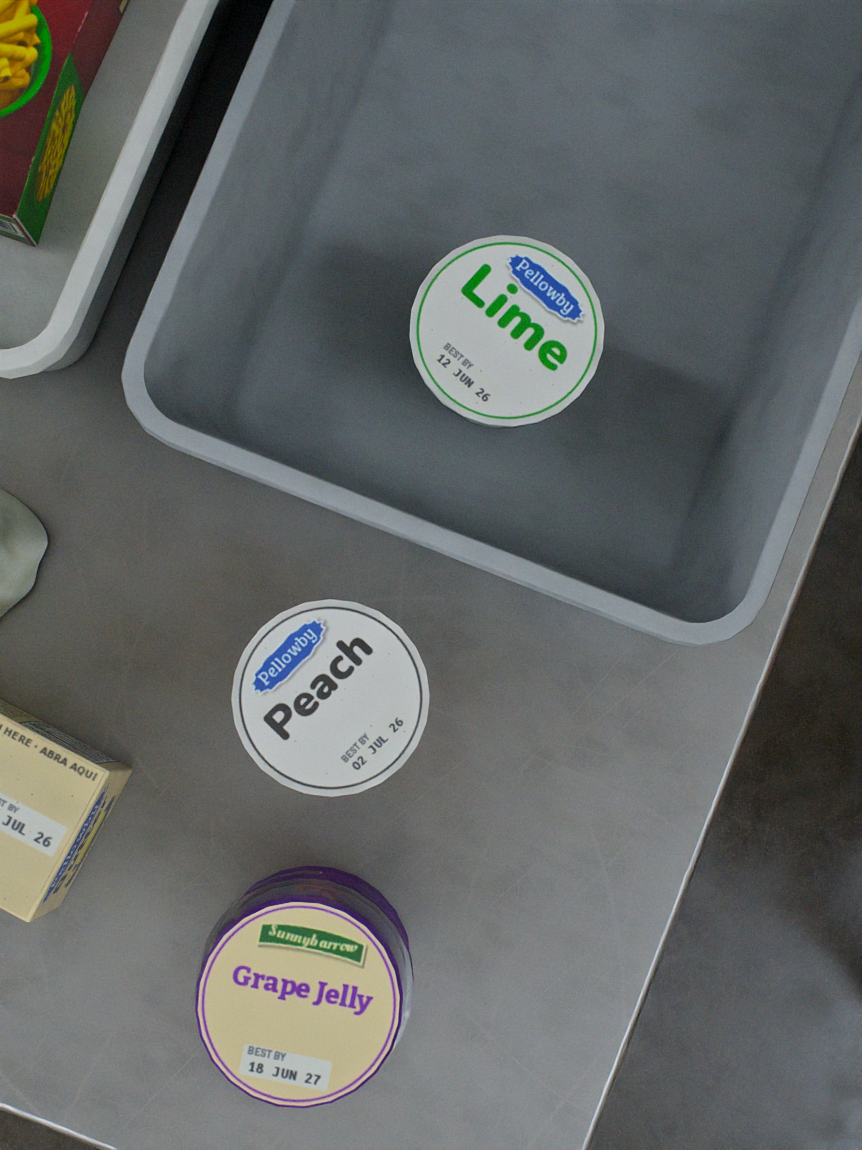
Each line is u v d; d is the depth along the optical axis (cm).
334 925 64.0
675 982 162.6
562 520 77.1
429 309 69.9
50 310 77.6
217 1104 75.1
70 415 77.6
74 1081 75.1
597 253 78.2
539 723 76.7
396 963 64.9
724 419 77.1
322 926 64.0
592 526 77.1
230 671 76.7
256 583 77.1
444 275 70.1
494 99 78.7
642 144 78.6
